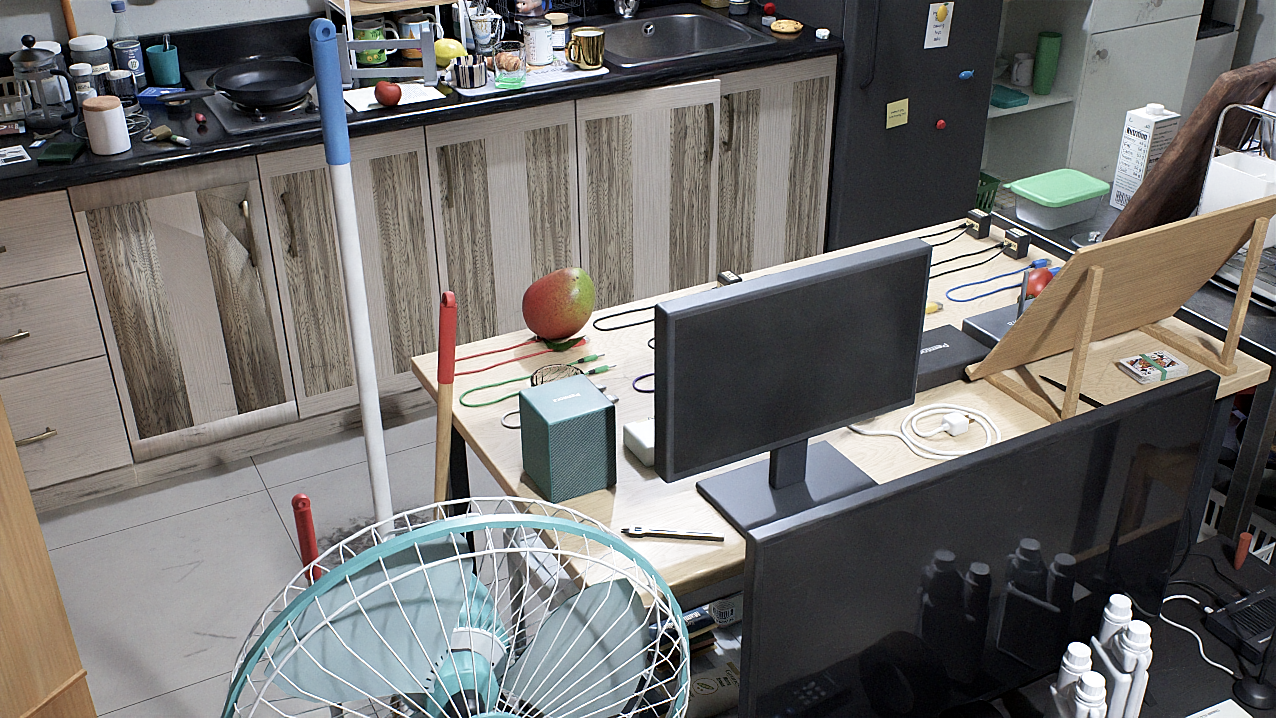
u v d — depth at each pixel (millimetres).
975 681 1699
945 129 3775
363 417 1479
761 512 1672
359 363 1441
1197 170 2330
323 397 3199
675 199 3418
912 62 3600
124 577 2826
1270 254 2344
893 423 1882
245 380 3075
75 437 2931
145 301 2870
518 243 3278
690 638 2438
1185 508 1767
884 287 1633
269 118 2915
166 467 3144
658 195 3393
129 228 2781
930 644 1609
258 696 985
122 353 2897
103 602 2753
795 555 1404
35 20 3029
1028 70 4324
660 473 1608
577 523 1059
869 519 1439
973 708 1623
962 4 3595
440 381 1877
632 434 1801
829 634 1497
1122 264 1804
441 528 1005
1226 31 4582
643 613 1165
